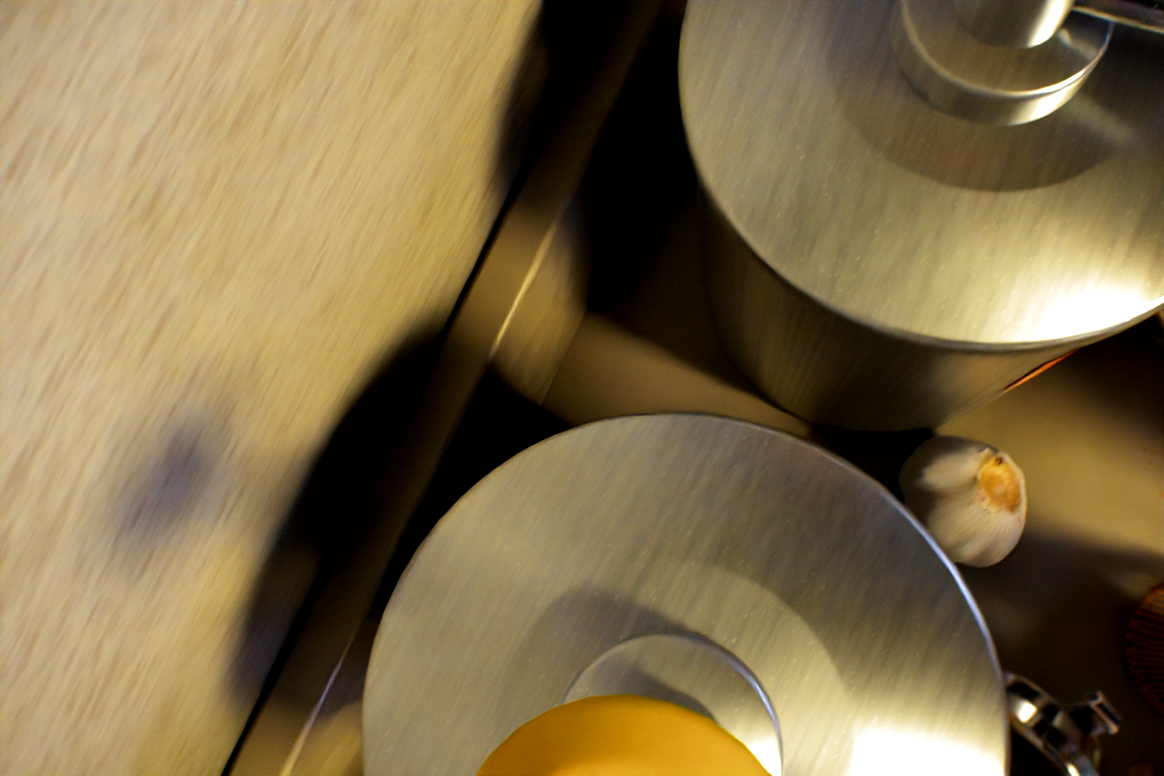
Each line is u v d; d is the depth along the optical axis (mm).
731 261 293
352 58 229
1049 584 397
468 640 236
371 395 321
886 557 226
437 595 241
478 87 297
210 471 249
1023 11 202
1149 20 199
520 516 241
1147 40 229
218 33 184
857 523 228
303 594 340
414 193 287
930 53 221
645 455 239
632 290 445
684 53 256
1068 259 229
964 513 364
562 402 442
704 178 251
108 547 221
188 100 184
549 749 121
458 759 231
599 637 227
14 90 147
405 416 349
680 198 448
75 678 231
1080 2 203
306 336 264
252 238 222
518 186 363
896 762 215
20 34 144
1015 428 409
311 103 221
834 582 224
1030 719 327
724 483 233
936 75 222
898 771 215
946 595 224
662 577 228
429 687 237
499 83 309
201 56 182
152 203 187
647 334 440
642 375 438
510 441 418
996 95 218
